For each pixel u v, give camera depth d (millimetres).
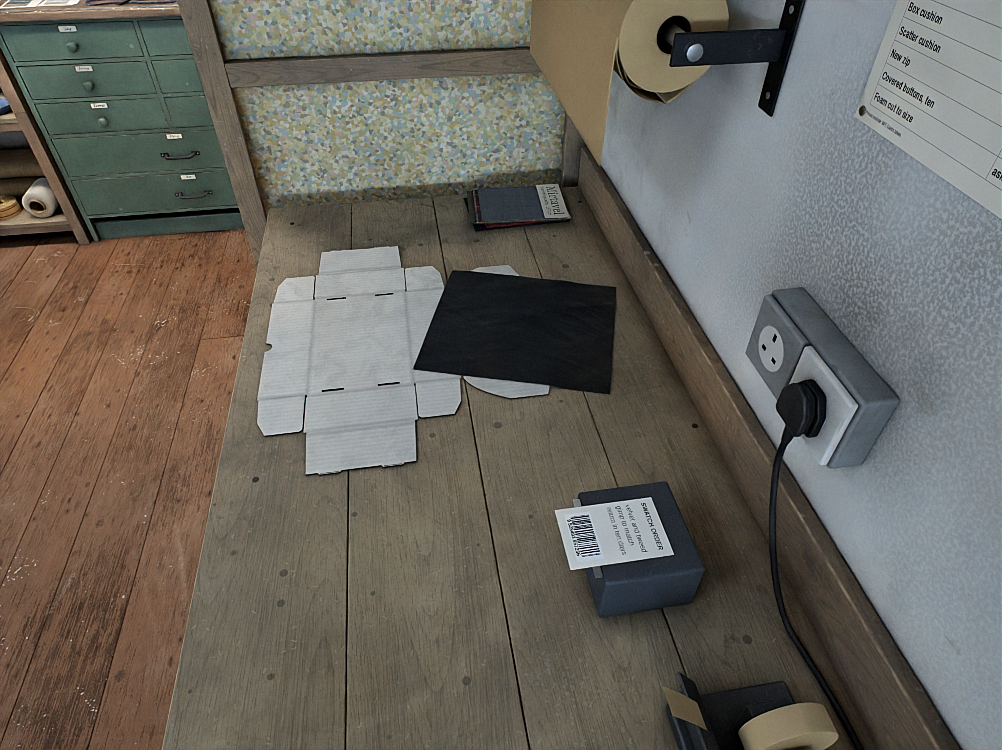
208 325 2467
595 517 731
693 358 952
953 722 556
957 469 523
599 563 689
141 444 2032
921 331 545
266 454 894
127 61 2442
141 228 2905
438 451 900
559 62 948
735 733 620
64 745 1406
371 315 1117
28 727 1432
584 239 1309
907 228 548
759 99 741
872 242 591
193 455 2000
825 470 699
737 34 670
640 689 668
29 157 2880
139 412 2132
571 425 937
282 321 1104
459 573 764
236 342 2395
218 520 815
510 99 1385
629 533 716
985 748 525
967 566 523
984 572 507
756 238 787
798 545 726
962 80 478
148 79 2487
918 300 544
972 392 501
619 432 928
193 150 2691
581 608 733
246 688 667
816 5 633
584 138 861
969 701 536
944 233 511
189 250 2849
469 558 778
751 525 815
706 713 600
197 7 1150
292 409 952
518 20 1273
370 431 922
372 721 644
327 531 804
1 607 1635
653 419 947
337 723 643
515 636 708
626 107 1178
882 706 612
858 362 610
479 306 1136
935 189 515
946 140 498
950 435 526
